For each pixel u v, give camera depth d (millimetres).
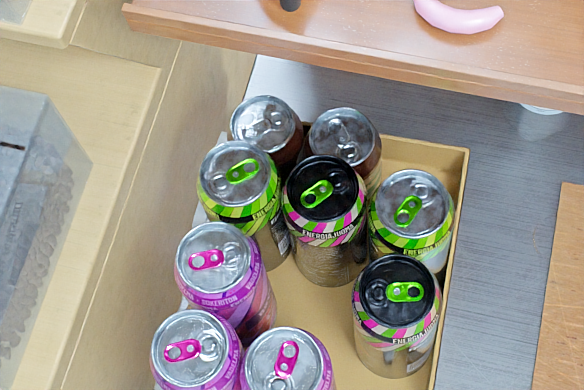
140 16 598
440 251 742
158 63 907
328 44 578
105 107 905
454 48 583
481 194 899
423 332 694
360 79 958
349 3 601
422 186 729
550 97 567
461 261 873
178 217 1076
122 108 903
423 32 589
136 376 1036
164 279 1069
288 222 742
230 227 719
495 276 865
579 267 862
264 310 782
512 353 836
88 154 885
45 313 823
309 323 853
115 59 926
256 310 761
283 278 872
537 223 884
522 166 909
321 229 725
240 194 734
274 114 821
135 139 891
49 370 802
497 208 893
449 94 945
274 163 756
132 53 834
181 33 605
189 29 598
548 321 843
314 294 864
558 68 573
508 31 586
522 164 910
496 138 923
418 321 679
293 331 684
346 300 860
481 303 856
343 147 804
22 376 801
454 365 834
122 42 806
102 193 867
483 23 575
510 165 910
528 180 903
